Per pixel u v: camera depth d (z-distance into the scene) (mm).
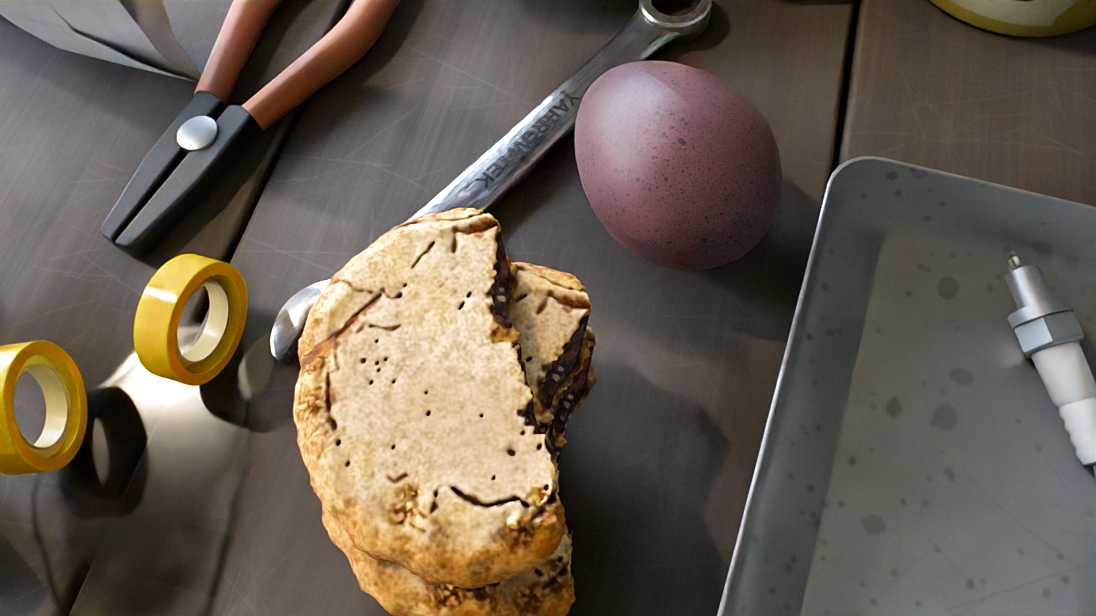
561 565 194
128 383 275
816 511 234
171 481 258
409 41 328
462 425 186
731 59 309
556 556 195
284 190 303
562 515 179
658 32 308
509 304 204
